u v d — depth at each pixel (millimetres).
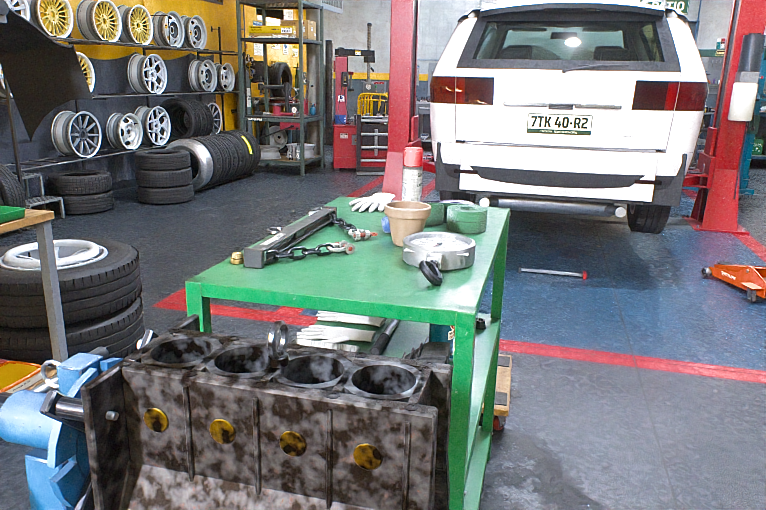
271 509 706
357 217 1847
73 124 5869
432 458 649
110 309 2815
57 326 2479
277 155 8724
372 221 1800
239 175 7972
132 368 720
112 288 2807
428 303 1159
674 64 3862
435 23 11446
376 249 1512
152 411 722
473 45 4175
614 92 3889
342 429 665
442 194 4889
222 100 9011
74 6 6261
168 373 709
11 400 845
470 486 1919
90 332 2764
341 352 772
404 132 6424
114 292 2820
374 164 8934
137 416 733
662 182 4006
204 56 8668
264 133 10420
